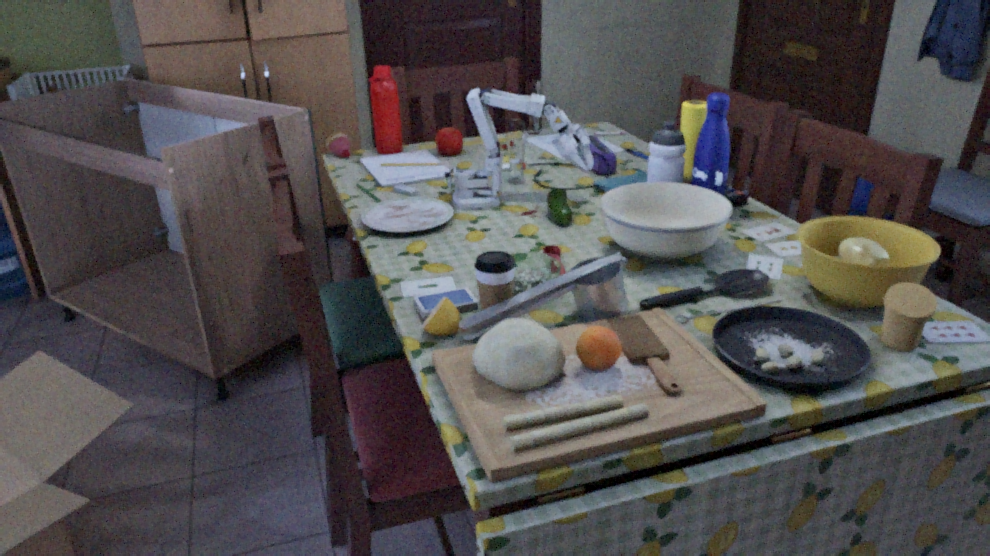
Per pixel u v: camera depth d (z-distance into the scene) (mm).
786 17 3677
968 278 2408
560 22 3805
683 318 1216
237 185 2179
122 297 2757
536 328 1035
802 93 3659
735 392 998
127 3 3173
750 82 4013
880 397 1025
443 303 1157
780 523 1014
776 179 1785
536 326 1044
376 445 1396
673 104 4209
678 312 1234
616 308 1194
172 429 2228
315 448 2133
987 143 2668
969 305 2787
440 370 1060
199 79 2999
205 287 2173
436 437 1411
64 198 2750
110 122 2822
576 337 1135
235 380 2455
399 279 1370
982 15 2620
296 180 2356
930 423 1027
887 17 3079
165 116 2799
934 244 1208
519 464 880
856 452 1001
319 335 1136
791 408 993
